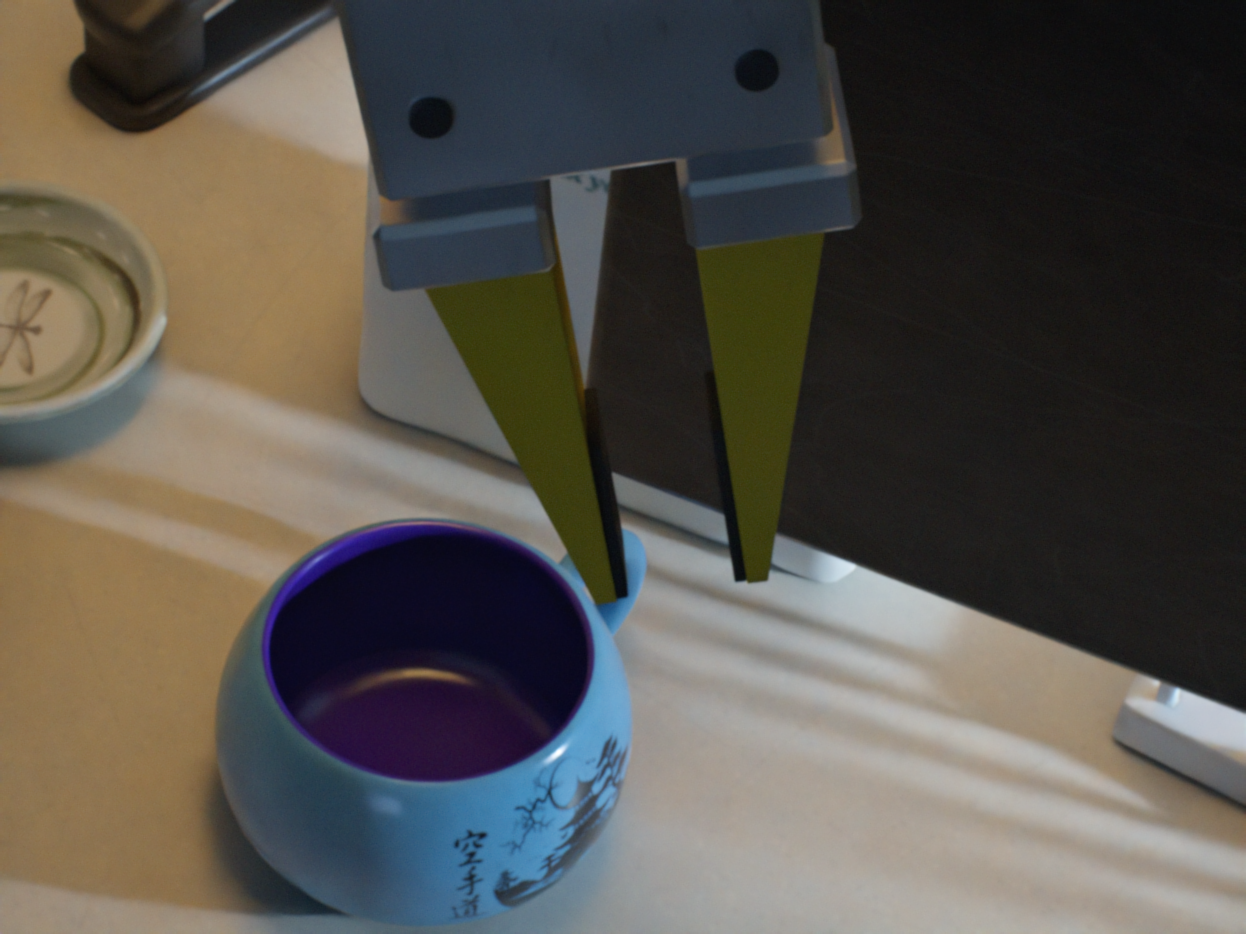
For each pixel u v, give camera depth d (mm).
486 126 465
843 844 927
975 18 648
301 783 857
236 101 1095
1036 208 675
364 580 930
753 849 924
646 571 983
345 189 1074
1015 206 677
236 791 878
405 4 452
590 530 527
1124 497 722
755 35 458
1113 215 668
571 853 881
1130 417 705
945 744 952
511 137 467
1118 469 717
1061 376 705
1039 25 643
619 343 753
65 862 902
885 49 662
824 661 968
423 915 873
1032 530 741
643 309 742
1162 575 734
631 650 964
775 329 500
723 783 937
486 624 942
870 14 657
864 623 978
